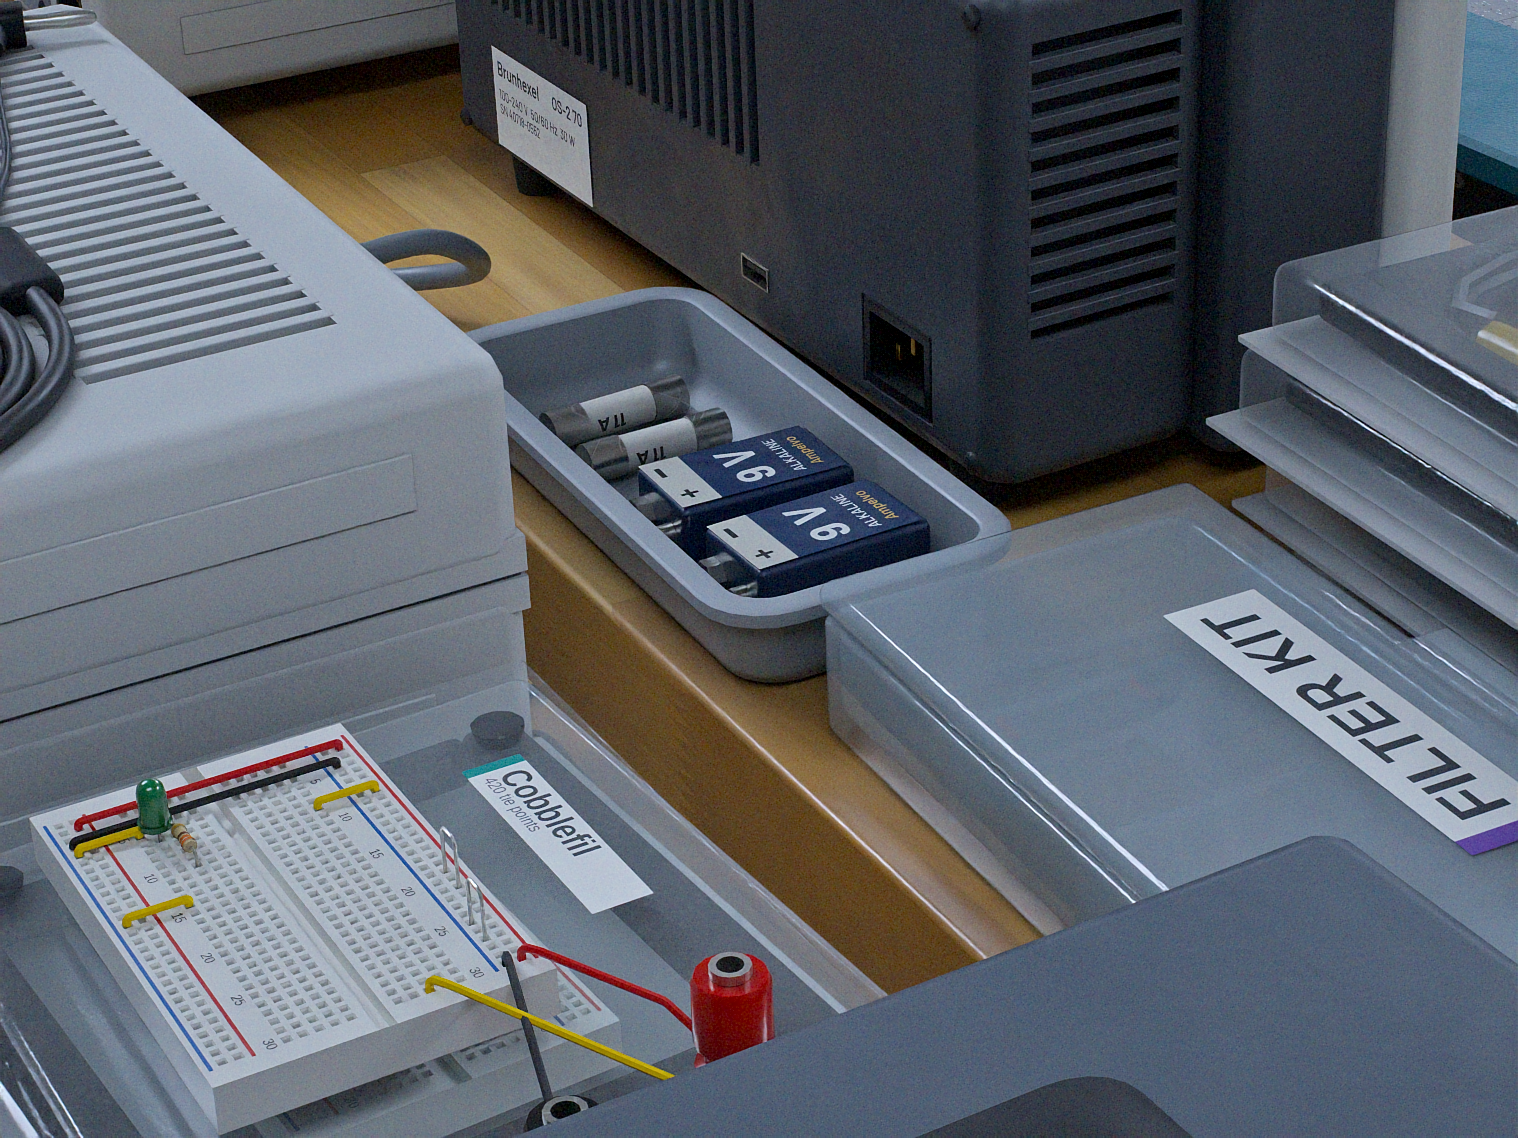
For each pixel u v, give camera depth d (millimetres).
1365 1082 326
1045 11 698
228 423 584
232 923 500
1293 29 725
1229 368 759
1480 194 1000
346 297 629
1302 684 627
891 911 643
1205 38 729
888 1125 323
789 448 758
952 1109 325
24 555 570
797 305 808
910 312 758
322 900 505
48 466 571
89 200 678
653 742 733
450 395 600
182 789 532
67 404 591
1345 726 613
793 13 769
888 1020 338
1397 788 593
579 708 770
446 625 621
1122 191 729
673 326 833
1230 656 637
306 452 589
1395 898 355
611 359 831
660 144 852
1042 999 341
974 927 622
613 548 744
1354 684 626
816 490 747
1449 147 762
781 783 675
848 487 739
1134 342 749
